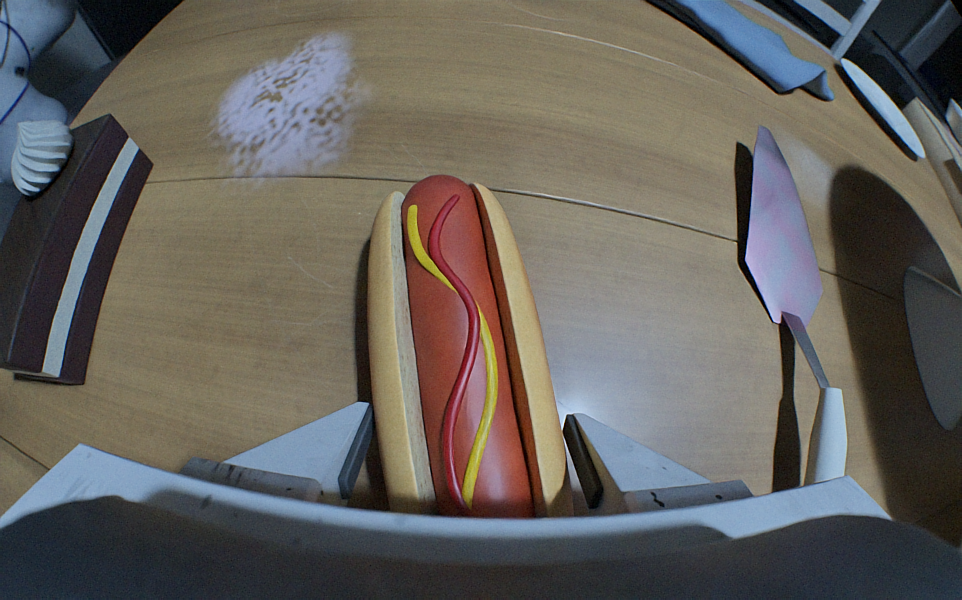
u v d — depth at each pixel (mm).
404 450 79
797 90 209
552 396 90
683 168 153
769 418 118
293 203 132
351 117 148
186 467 53
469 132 148
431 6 186
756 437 115
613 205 141
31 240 77
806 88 216
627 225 138
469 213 99
